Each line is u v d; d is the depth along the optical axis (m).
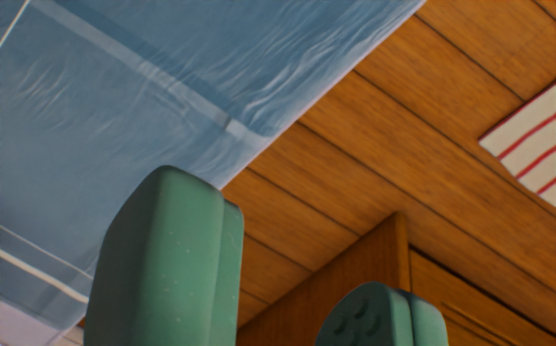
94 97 0.579
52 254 0.696
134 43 0.546
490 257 1.358
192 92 0.571
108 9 0.529
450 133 1.187
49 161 0.623
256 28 0.533
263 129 0.588
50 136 0.606
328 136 1.205
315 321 1.322
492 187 1.252
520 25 1.058
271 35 0.536
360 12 0.519
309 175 1.259
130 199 0.101
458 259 1.365
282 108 0.574
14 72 0.568
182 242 0.089
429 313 0.108
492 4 1.040
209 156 0.608
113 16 0.533
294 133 1.206
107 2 0.526
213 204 0.095
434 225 1.315
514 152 1.189
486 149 1.203
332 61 0.545
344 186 1.269
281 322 1.407
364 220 1.316
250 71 0.555
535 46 1.078
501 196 1.264
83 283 0.717
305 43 0.538
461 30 1.070
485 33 1.070
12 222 0.672
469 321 1.251
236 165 0.614
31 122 0.598
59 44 0.550
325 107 1.170
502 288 1.410
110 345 0.081
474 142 1.195
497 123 1.169
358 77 1.132
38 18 0.537
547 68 1.100
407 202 1.284
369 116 1.176
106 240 0.100
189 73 0.560
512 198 1.265
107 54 0.554
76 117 0.592
